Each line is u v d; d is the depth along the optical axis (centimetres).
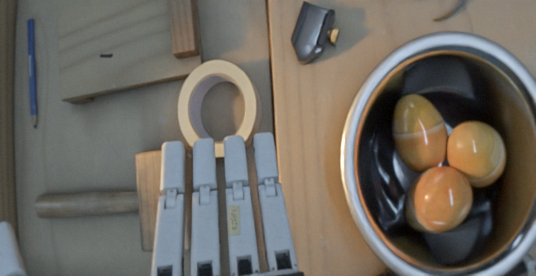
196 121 42.6
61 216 46.7
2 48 49.9
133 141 46.8
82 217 48.4
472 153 26.9
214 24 44.7
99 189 47.8
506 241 26.5
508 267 25.5
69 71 44.5
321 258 36.3
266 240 16.2
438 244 30.5
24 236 51.0
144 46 43.8
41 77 51.1
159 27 43.7
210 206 17.3
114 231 47.1
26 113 51.6
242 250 15.6
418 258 28.3
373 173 33.5
